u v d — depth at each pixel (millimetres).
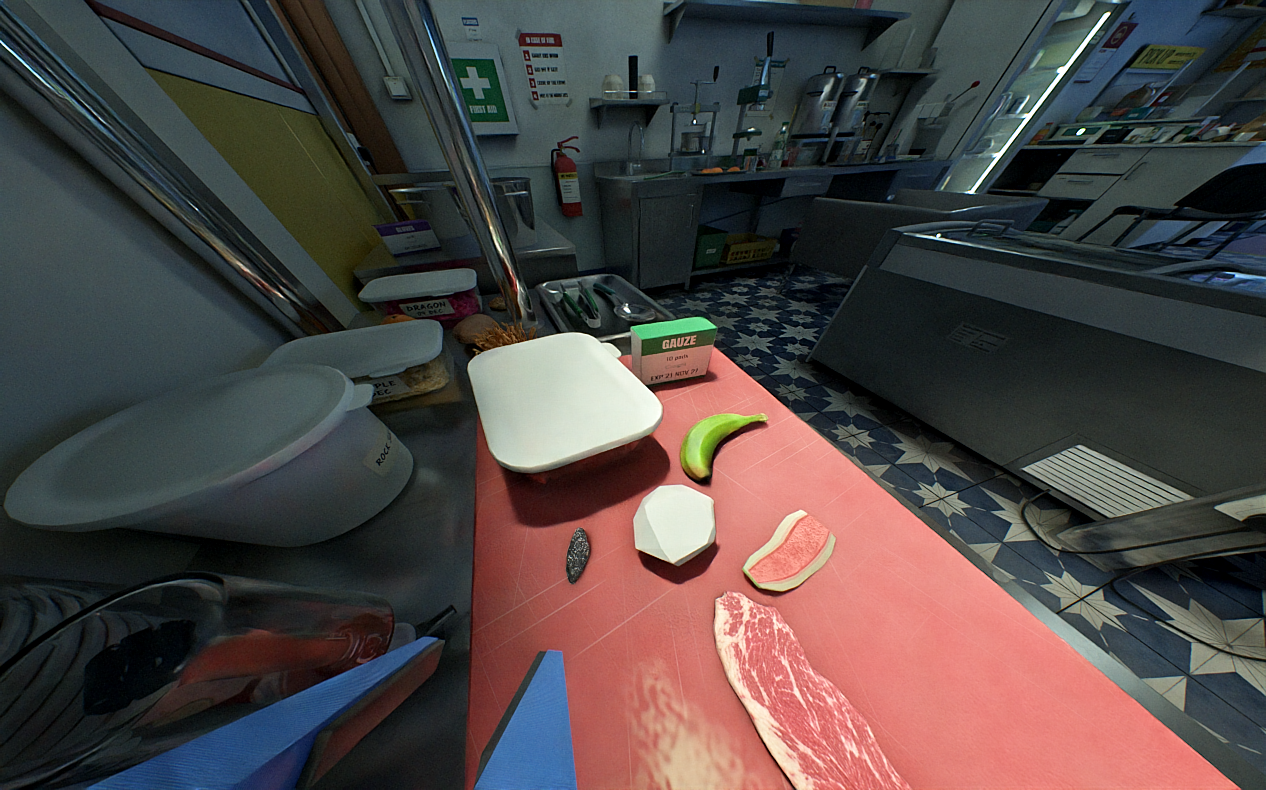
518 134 1704
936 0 1894
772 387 1366
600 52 1620
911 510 237
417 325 383
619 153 1985
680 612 174
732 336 1741
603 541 207
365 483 225
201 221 298
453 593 202
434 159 1734
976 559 208
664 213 1783
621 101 1644
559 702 54
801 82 2000
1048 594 721
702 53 1746
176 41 403
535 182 1960
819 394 1317
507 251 402
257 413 192
